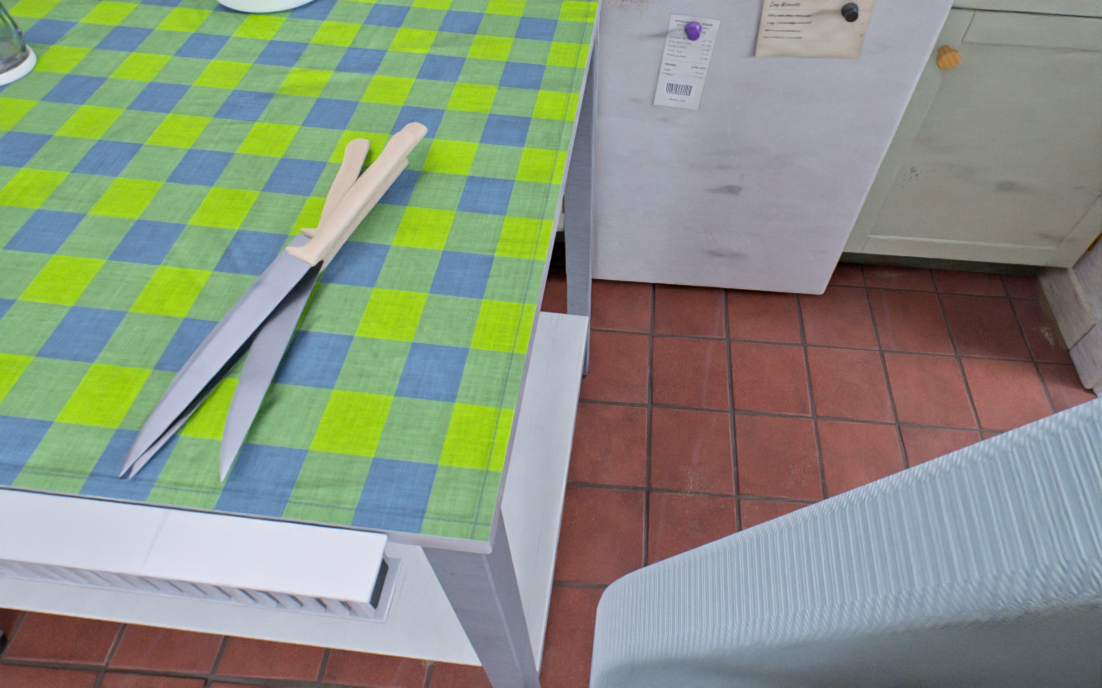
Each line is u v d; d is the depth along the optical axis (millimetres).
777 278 1455
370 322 427
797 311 1516
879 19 1000
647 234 1377
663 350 1435
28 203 480
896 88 1086
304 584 332
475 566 416
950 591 130
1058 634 132
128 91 563
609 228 1370
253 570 335
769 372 1411
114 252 455
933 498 139
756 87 1100
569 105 573
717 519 1213
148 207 482
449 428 384
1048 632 130
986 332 1497
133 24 625
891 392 1393
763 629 177
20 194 485
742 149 1198
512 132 549
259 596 346
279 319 413
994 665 175
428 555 409
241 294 437
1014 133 1223
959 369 1435
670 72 1086
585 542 1180
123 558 337
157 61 591
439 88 582
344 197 454
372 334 422
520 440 1060
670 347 1441
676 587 220
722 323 1486
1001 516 124
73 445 369
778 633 172
